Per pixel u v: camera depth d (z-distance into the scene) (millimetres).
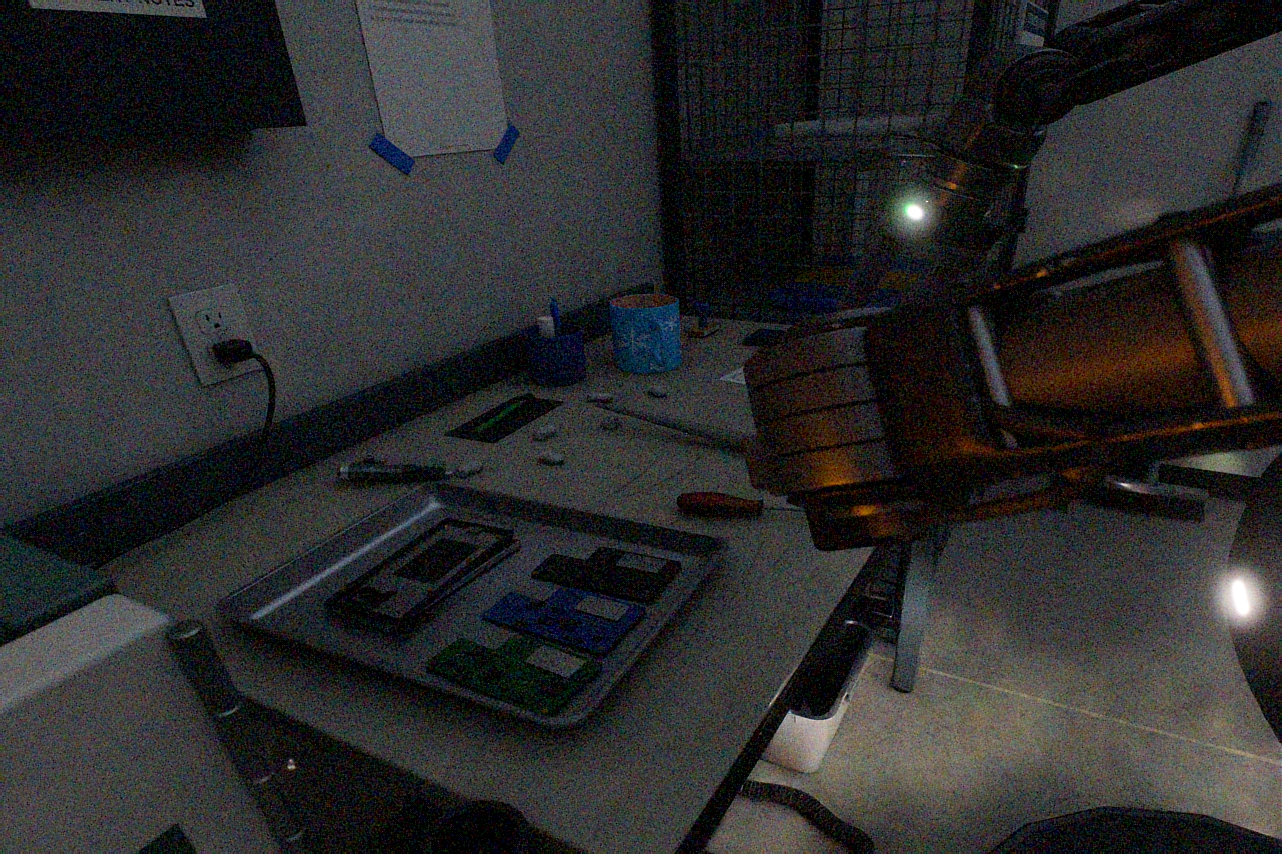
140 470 755
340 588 651
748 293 1667
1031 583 1905
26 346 650
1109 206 2030
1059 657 1652
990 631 1743
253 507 798
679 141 1390
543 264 1207
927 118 1461
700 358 1201
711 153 1381
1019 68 570
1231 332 155
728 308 1553
